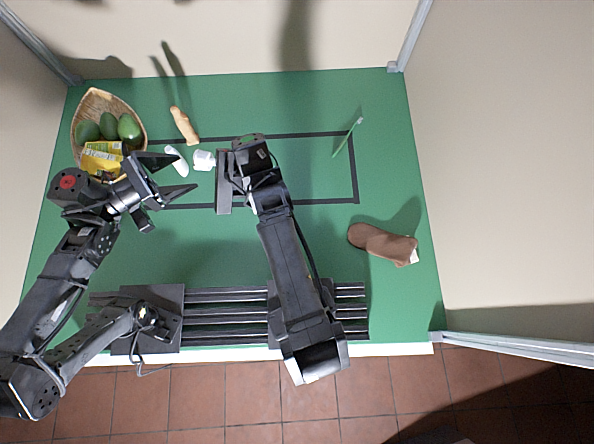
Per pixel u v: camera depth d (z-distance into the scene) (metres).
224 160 0.540
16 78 0.917
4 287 0.854
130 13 0.899
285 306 0.412
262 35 0.982
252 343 0.811
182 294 0.847
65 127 1.074
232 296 0.849
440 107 0.843
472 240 0.713
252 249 0.929
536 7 0.506
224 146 1.038
